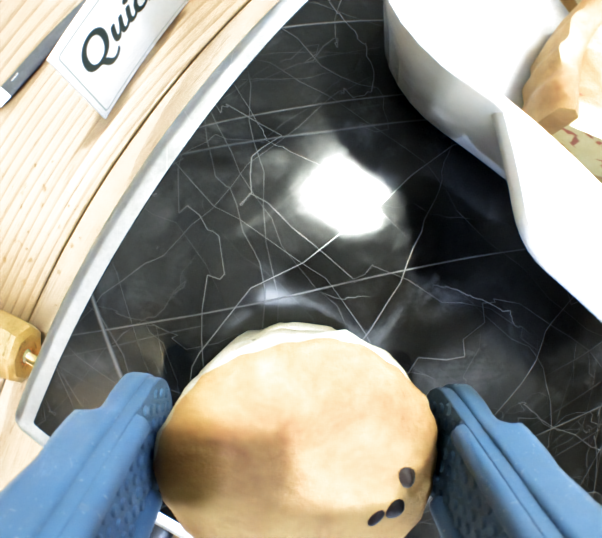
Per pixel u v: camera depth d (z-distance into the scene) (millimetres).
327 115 123
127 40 146
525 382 127
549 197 76
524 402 127
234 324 120
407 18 74
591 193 77
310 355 80
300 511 78
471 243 126
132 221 122
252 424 78
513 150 77
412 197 124
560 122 97
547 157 76
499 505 54
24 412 118
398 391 81
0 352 143
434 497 88
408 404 81
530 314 128
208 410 78
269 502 78
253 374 79
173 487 77
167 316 119
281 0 128
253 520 77
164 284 119
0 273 174
